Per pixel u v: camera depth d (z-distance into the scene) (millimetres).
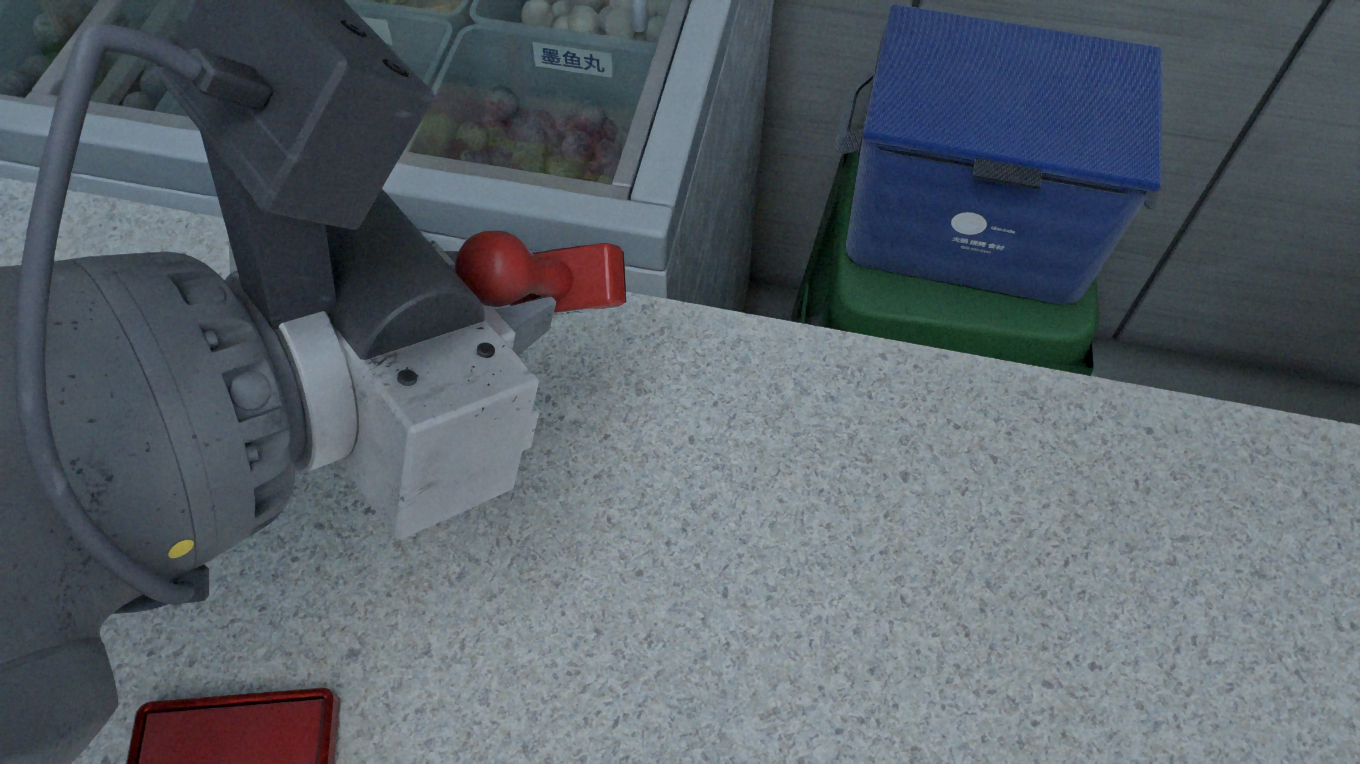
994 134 966
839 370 594
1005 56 1021
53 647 271
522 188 681
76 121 232
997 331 1100
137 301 298
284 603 521
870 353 600
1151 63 1016
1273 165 1277
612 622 517
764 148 1430
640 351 600
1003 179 943
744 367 595
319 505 549
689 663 506
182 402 293
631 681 502
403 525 354
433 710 494
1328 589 527
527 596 524
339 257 342
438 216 692
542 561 533
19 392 236
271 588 525
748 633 514
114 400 282
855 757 484
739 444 569
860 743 487
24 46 985
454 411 330
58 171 230
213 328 309
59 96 231
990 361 598
